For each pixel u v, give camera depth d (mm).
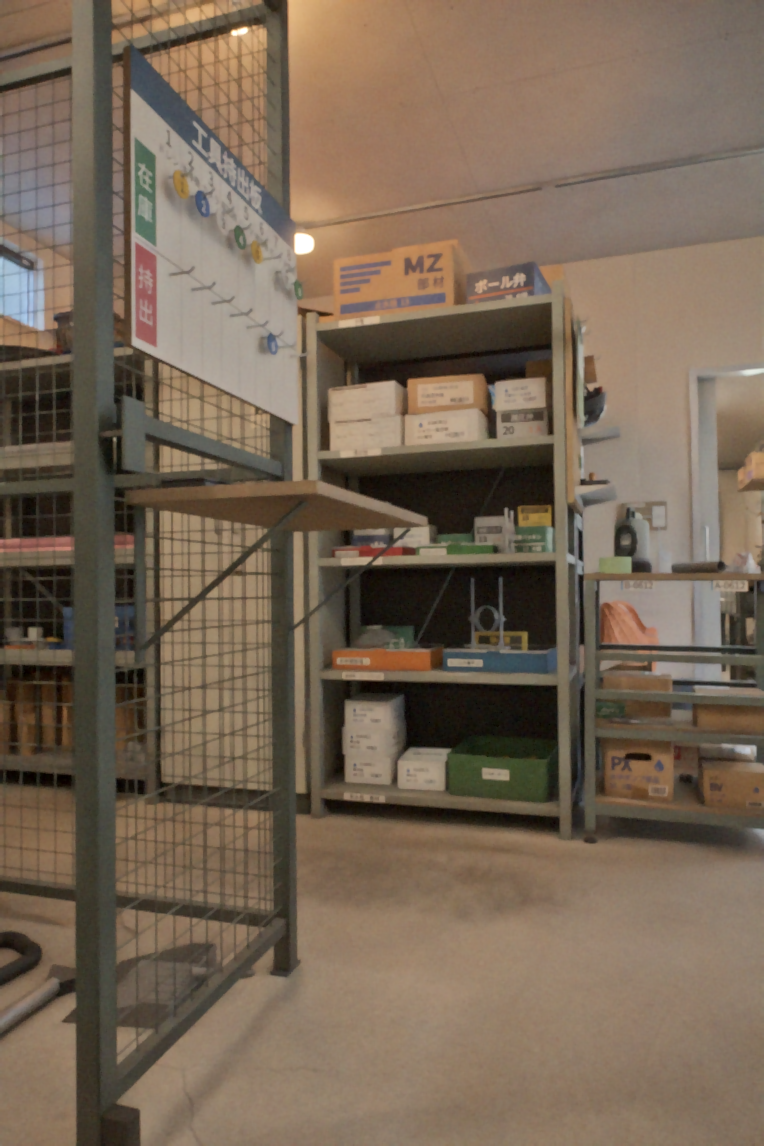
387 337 2835
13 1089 1251
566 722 2464
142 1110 1197
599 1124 1154
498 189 3817
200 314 1291
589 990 1539
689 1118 1165
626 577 2405
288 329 1625
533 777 2537
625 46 2820
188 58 2857
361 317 2752
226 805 2878
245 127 3285
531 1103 1203
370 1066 1301
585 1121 1161
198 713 2884
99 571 1058
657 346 4513
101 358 1070
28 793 3114
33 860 2328
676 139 3408
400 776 2739
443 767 2702
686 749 2972
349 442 2773
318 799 2724
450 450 2601
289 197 1679
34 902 2010
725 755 2517
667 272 4502
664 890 2043
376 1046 1358
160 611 3066
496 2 2601
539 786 2531
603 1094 1222
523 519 2684
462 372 3418
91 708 1053
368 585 3194
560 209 4026
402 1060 1317
